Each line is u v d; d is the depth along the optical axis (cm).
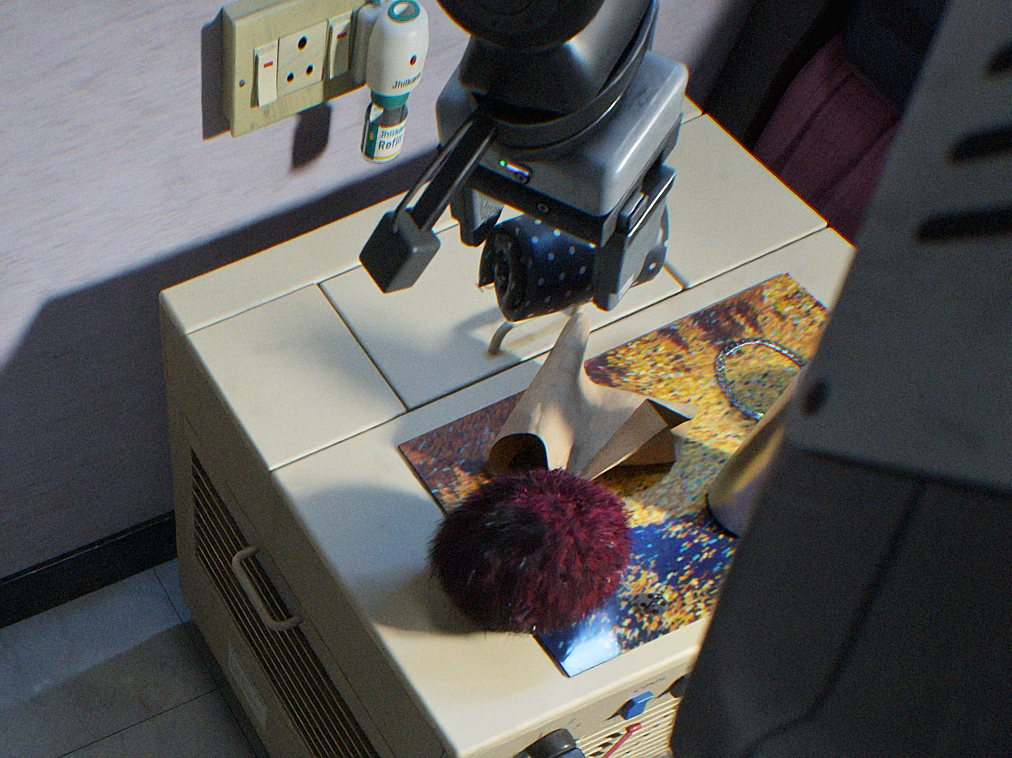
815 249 83.7
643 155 42.6
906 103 96.6
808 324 80.0
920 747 10.6
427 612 70.6
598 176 42.0
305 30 82.5
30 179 85.4
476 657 68.9
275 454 77.6
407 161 102.3
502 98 39.7
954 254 10.7
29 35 76.6
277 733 110.7
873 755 11.2
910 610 10.9
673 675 71.8
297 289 85.4
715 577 70.5
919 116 11.4
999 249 10.2
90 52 79.5
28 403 105.6
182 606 137.9
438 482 75.3
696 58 110.0
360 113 95.1
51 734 129.7
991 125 10.5
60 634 136.5
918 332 11.0
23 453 111.5
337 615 75.7
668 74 41.1
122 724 130.0
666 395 77.8
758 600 13.4
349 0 82.5
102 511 126.5
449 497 74.6
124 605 138.3
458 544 64.4
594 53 37.1
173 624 136.6
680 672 71.9
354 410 79.1
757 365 78.6
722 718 13.1
